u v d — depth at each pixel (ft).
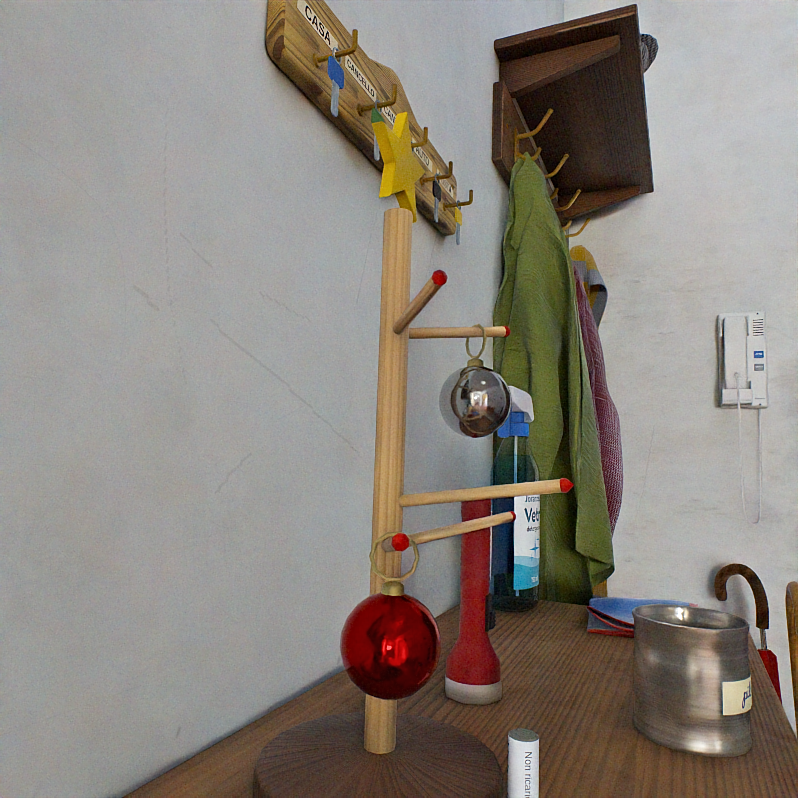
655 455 5.055
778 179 4.912
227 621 1.393
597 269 5.035
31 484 0.976
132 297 1.162
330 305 1.825
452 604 2.759
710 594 4.784
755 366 4.755
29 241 0.979
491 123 3.452
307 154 1.722
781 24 5.028
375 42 2.124
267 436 1.537
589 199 5.214
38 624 0.984
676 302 5.119
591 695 1.630
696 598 4.820
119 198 1.138
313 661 1.715
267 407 1.539
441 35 2.728
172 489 1.247
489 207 3.392
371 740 1.121
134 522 1.159
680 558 4.897
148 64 1.205
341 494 1.869
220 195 1.391
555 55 3.472
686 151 5.219
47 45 1.011
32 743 0.972
